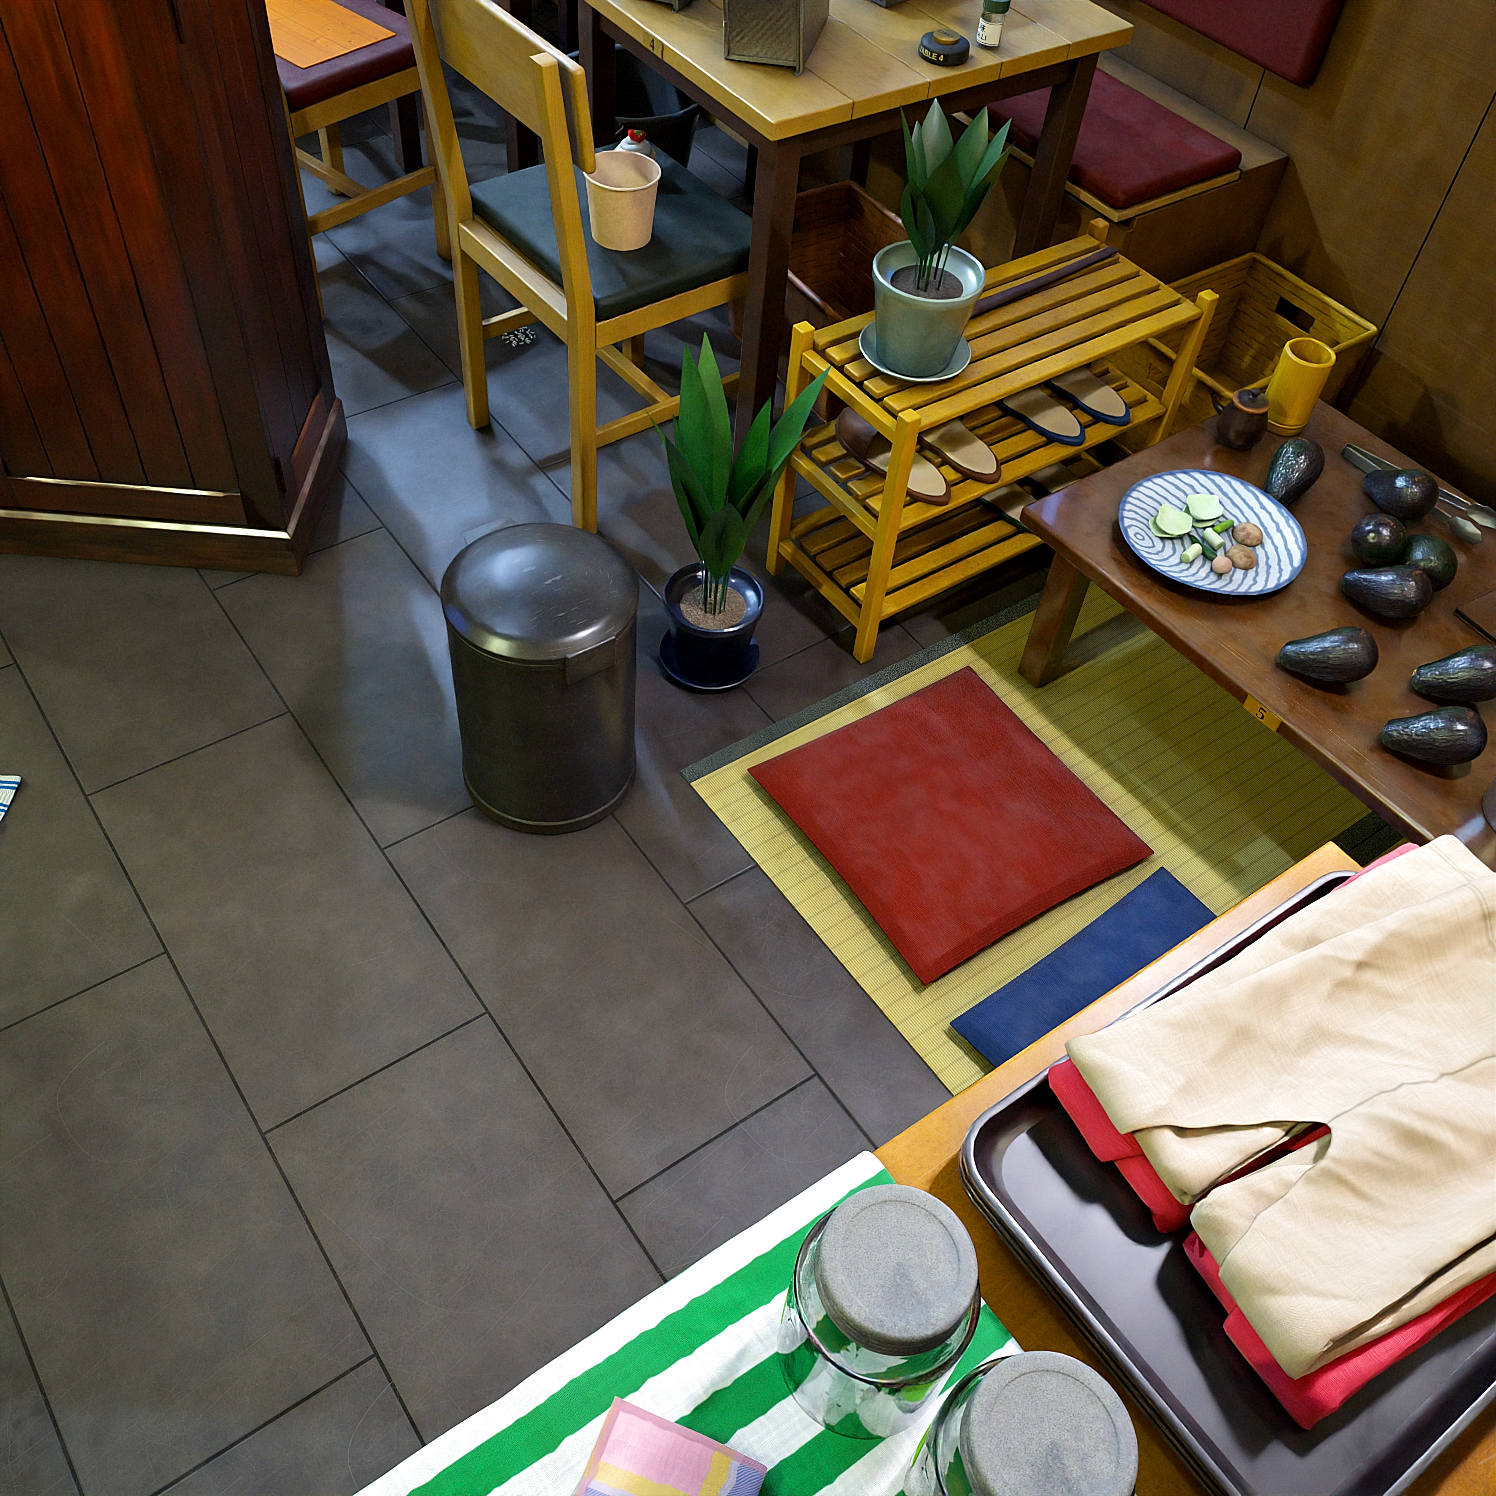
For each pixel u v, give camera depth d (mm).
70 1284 1534
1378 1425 706
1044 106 2561
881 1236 634
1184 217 2518
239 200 1908
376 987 1795
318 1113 1681
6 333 1957
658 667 2192
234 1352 1501
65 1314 1514
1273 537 1960
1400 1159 764
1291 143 2579
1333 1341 697
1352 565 1955
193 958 1803
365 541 2328
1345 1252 732
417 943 1842
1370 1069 805
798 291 2499
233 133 1867
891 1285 620
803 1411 703
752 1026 1798
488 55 1928
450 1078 1722
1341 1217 746
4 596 2189
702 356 1903
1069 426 2202
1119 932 1873
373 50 2502
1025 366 2204
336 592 2247
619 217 2089
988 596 2351
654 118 2835
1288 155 2587
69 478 2151
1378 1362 700
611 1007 1801
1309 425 2162
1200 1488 696
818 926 1899
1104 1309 733
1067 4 2223
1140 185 2399
